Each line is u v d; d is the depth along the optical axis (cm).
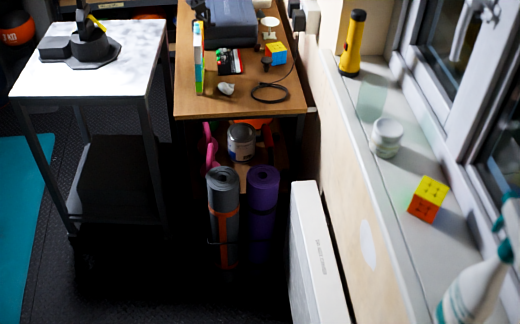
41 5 247.4
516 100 75.2
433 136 97.7
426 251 80.5
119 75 148.8
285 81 150.8
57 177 231.5
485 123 80.0
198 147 176.8
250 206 156.3
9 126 257.8
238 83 149.4
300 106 142.2
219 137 187.8
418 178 92.9
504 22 68.3
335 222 132.7
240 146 171.3
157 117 265.7
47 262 196.0
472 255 79.8
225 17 160.4
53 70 150.7
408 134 102.1
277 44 156.2
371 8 113.7
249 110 140.2
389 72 118.7
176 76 151.4
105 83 145.7
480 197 82.9
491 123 79.3
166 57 184.1
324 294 117.6
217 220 158.0
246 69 154.9
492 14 69.8
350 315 120.3
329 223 139.8
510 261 52.6
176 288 190.7
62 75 148.7
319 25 136.3
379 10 114.3
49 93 141.9
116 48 158.5
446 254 80.0
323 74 136.3
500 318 70.7
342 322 112.0
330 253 126.5
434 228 84.1
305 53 158.9
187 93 145.3
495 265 55.1
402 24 111.9
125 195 188.5
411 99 107.9
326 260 124.9
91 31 151.1
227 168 152.7
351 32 108.5
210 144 164.4
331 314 113.6
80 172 205.5
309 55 153.0
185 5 186.1
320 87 141.1
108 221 190.2
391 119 96.2
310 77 153.9
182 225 213.7
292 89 148.0
